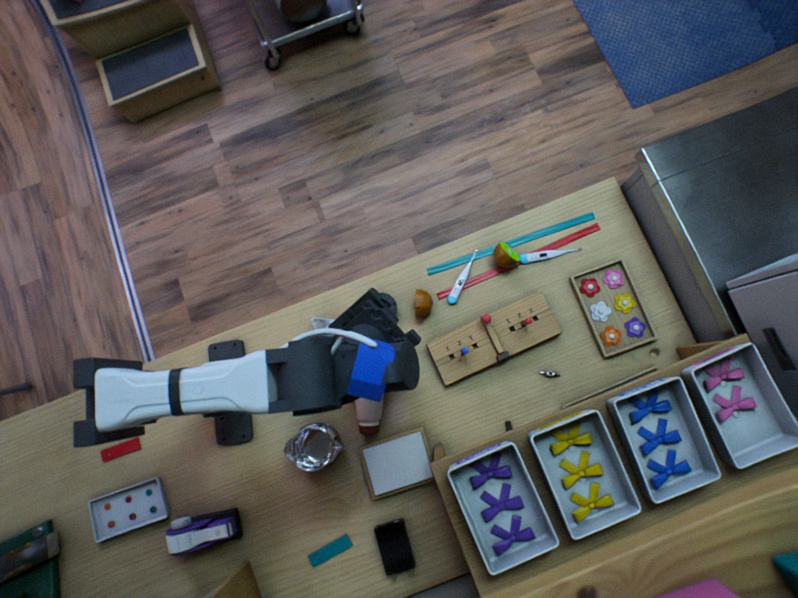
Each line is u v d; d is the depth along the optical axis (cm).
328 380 49.5
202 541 83.0
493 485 68.2
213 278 178.3
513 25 189.4
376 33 191.9
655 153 84.0
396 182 181.0
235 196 183.3
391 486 86.4
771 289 67.6
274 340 94.1
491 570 63.7
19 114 194.1
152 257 180.9
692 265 82.9
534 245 94.6
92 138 190.6
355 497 88.5
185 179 185.5
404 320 93.5
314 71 190.4
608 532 66.9
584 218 95.0
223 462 90.7
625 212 94.8
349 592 85.8
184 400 47.3
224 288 177.4
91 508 89.5
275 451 90.6
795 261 61.9
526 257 93.2
